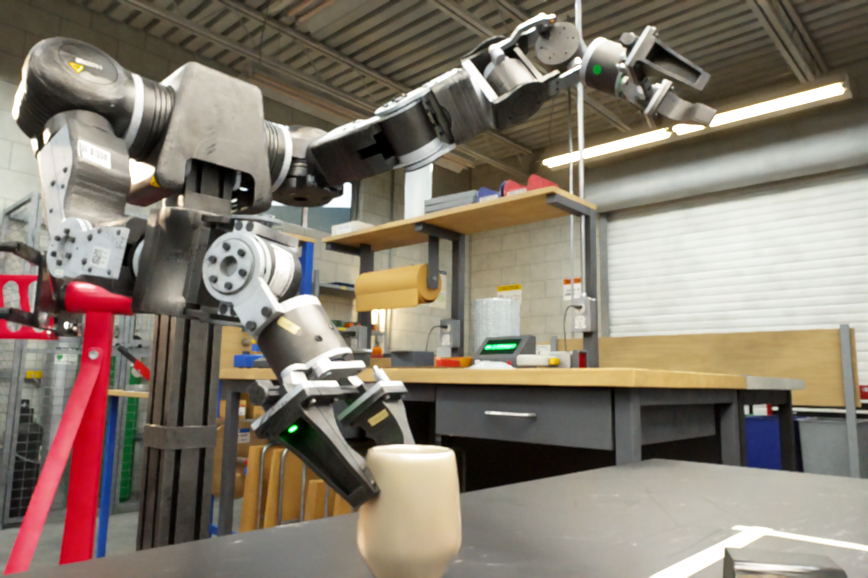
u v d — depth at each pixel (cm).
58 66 64.0
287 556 46.4
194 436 73.3
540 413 145.1
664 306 603.9
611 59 71.5
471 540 52.2
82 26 464.9
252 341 266.8
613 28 484.0
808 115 541.0
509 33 451.9
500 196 218.7
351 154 79.1
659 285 609.7
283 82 445.0
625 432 130.8
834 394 320.4
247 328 44.0
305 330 44.4
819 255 520.1
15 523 362.0
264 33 498.7
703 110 71.7
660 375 137.6
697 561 47.1
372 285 266.5
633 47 65.3
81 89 64.7
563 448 225.1
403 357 225.4
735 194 573.2
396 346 676.2
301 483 230.7
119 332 402.4
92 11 471.1
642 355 392.3
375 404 48.0
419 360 223.7
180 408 73.5
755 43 498.9
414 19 475.5
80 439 179.5
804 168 510.2
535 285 712.3
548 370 141.8
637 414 132.1
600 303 654.4
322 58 538.5
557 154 575.6
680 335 377.6
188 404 73.3
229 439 236.7
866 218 500.9
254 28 491.8
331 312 614.8
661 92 74.5
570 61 75.8
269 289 46.6
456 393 162.9
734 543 52.7
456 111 74.3
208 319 49.5
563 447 225.2
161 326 75.5
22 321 159.8
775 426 342.2
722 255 573.3
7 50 427.2
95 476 179.2
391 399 49.6
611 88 72.6
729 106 474.5
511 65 74.9
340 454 38.2
